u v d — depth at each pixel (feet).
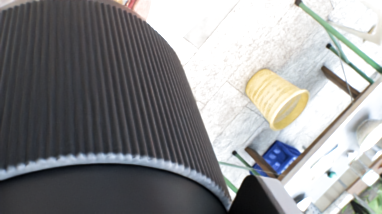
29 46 0.312
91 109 0.264
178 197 0.248
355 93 6.711
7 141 0.238
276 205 0.254
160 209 0.231
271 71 5.957
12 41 0.324
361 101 4.434
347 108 6.680
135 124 0.268
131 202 0.224
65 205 0.212
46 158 0.226
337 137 4.678
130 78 0.306
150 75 0.330
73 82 0.282
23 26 0.337
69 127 0.245
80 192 0.220
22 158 0.226
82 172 0.230
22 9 0.362
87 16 0.358
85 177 0.228
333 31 4.908
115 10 0.389
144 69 0.331
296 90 5.525
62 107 0.259
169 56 0.400
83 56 0.307
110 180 0.231
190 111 0.342
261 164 7.244
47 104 0.261
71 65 0.297
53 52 0.306
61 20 0.345
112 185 0.229
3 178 0.224
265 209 0.262
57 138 0.238
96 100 0.270
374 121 4.785
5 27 0.342
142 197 0.231
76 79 0.283
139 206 0.224
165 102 0.311
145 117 0.277
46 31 0.329
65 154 0.230
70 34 0.331
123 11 0.401
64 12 0.357
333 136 4.554
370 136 5.084
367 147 5.053
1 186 0.223
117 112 0.270
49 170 0.229
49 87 0.273
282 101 5.444
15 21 0.348
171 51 0.423
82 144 0.236
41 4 0.366
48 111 0.255
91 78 0.288
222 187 0.298
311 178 5.179
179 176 0.266
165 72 0.355
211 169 0.298
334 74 6.993
